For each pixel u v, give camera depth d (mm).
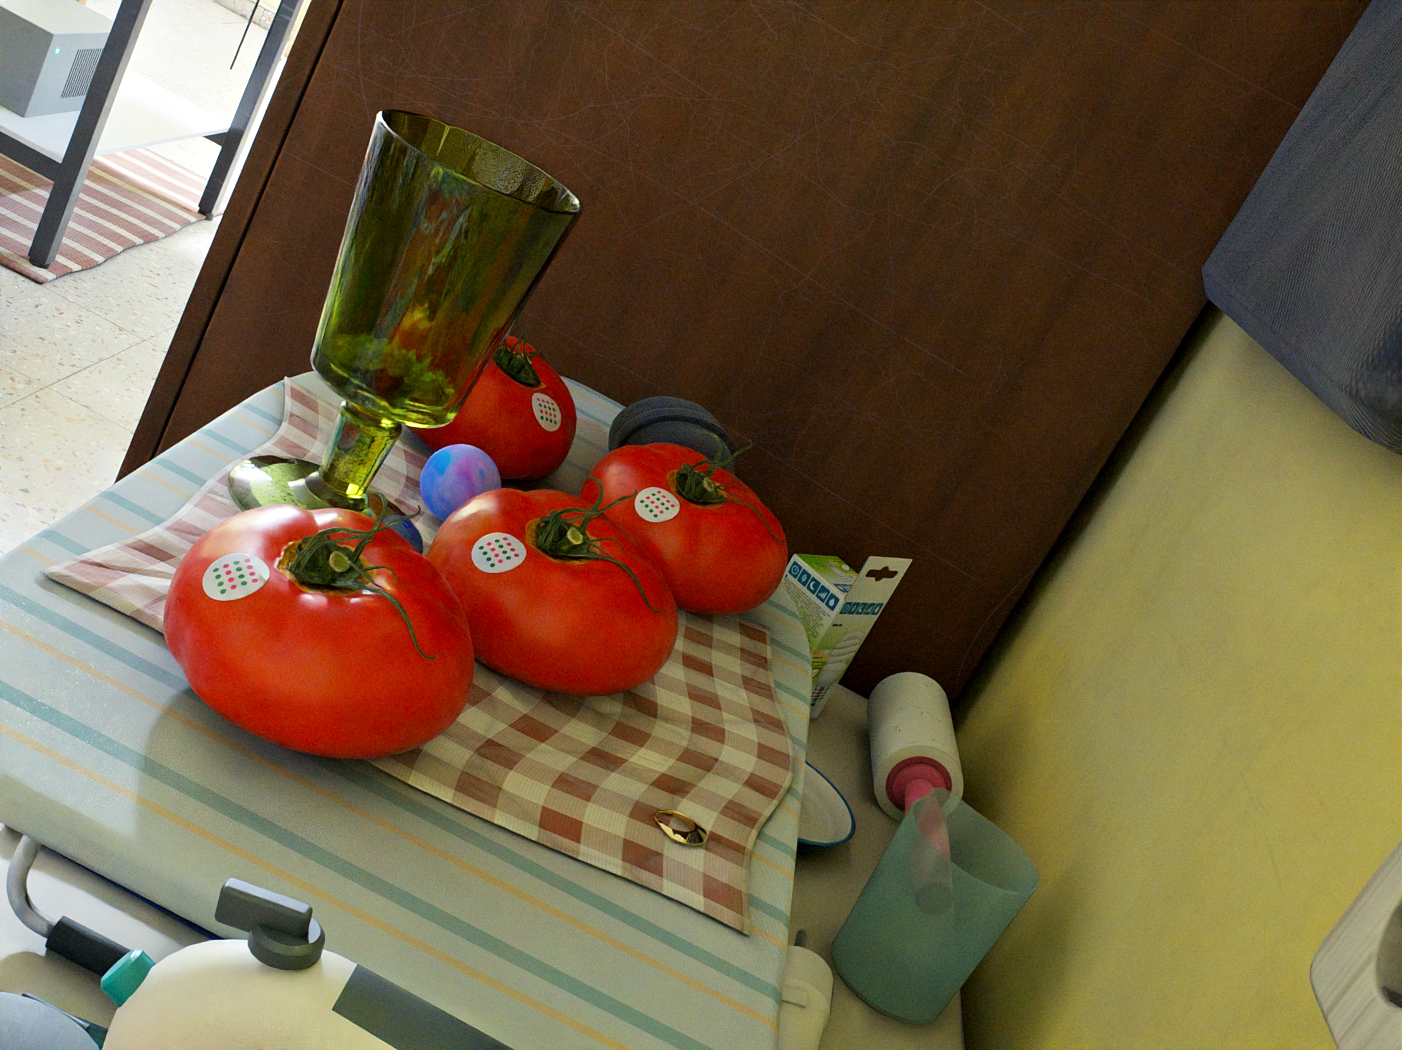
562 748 609
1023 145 997
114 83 3083
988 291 1026
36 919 544
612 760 619
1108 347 1028
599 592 620
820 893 832
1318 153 836
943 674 1106
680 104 1013
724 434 876
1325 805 598
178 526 615
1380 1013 430
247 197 1064
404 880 495
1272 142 980
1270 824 631
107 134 3400
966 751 1082
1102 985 702
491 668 628
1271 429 843
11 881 542
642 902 547
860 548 1086
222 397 1106
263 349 1092
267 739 504
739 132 1014
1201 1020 605
